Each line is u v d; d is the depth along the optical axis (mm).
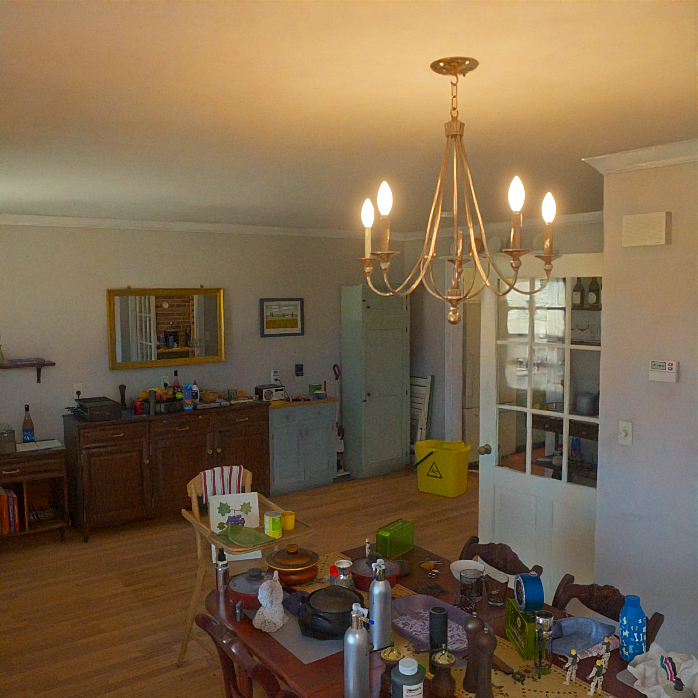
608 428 3098
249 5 1375
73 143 2636
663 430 2876
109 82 1871
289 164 3154
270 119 2315
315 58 1703
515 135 2581
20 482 4838
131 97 2023
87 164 3078
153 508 5227
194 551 4807
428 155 2967
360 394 6521
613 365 3059
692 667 1774
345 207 4832
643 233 2847
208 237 5894
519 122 2377
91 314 5364
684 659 1896
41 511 4942
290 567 2446
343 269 6738
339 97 2056
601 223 5212
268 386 6203
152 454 5195
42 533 5164
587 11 1410
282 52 1657
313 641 2093
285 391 6275
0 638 3569
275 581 2200
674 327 2811
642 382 2946
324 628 2077
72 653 3427
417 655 2004
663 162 2791
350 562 2340
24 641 3541
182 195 4133
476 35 1551
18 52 1616
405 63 1746
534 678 1872
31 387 5139
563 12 1417
